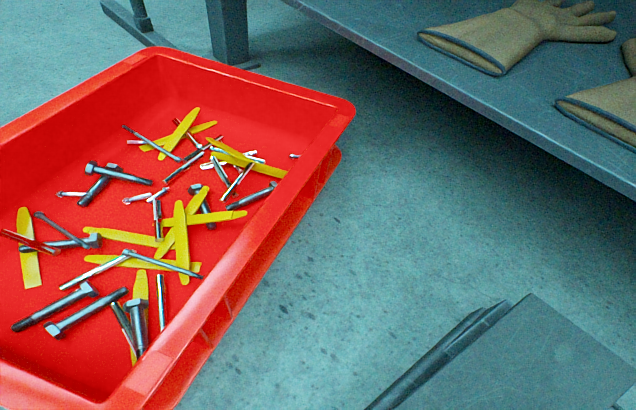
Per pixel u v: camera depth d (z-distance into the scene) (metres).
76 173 0.502
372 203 0.539
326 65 0.770
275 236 0.477
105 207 0.477
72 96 0.465
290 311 0.420
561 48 0.474
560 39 0.477
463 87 0.384
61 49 0.698
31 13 0.769
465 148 0.645
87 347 0.368
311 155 0.445
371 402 0.369
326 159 0.498
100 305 0.384
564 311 0.460
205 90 0.577
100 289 0.407
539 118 0.363
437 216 0.537
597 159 0.331
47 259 0.423
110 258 0.429
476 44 0.404
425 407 0.305
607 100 0.363
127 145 0.552
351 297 0.439
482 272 0.483
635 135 0.336
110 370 0.357
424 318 0.433
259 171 0.531
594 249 0.530
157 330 0.386
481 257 0.499
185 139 0.574
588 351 0.308
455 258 0.493
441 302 0.449
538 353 0.312
